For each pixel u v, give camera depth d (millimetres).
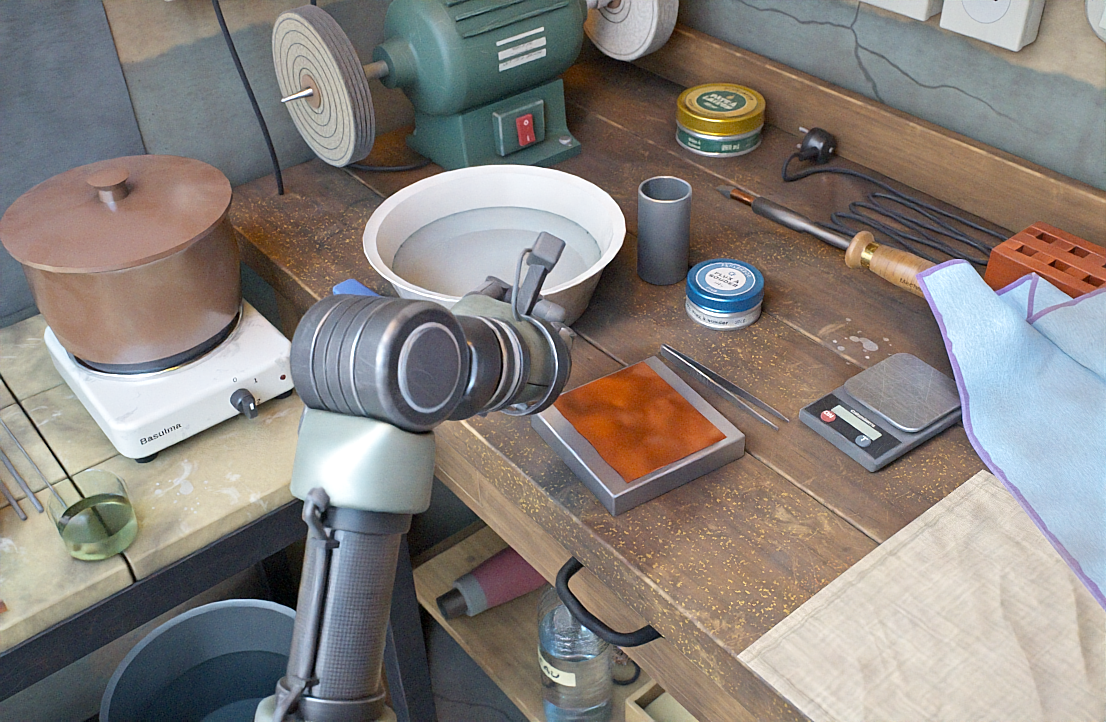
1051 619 718
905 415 850
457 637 1487
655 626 772
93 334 910
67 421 991
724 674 723
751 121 1210
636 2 1231
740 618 726
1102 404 879
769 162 1216
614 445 825
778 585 747
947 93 1110
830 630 715
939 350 945
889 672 689
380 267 935
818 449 852
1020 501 796
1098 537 768
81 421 990
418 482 590
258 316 1022
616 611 916
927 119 1141
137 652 1284
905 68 1136
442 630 1786
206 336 955
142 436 917
